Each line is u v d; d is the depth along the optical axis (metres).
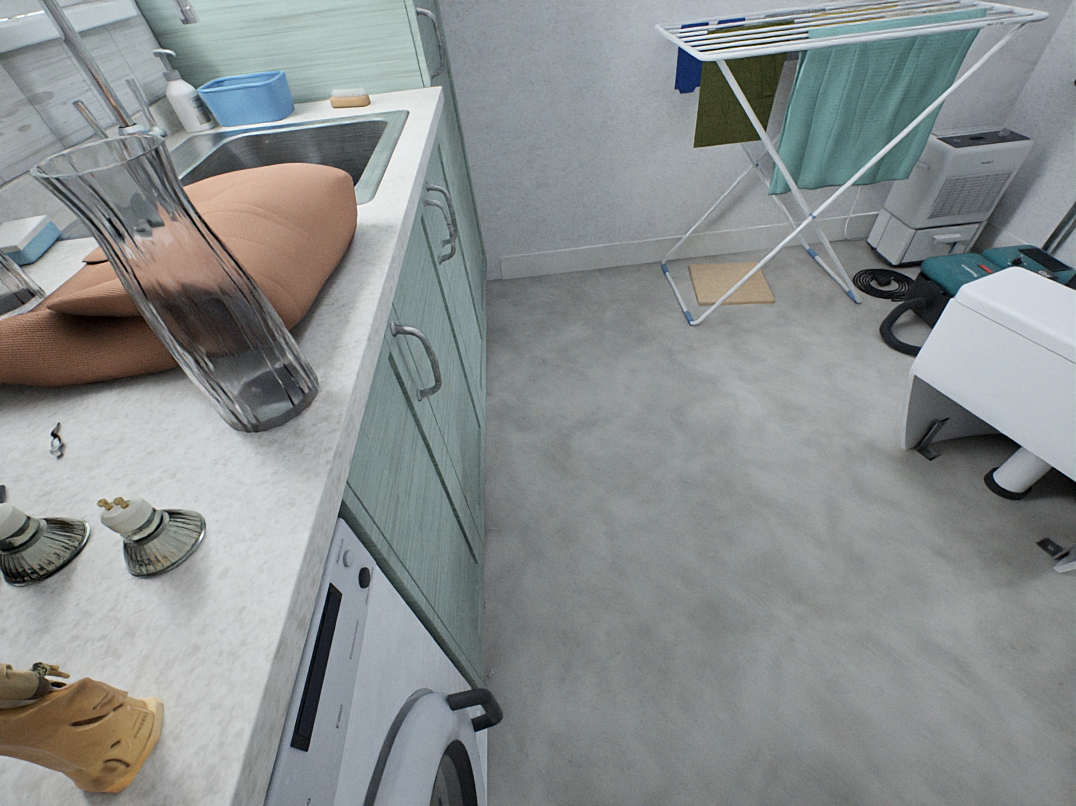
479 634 0.996
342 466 0.378
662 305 2.000
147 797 0.225
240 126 1.073
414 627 0.612
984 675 0.996
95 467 0.378
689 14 1.591
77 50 0.730
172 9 1.041
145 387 0.443
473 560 1.063
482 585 1.097
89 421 0.417
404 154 0.840
